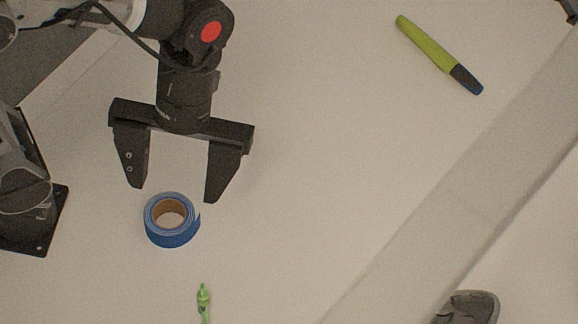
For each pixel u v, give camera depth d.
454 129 1.700
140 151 1.552
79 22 1.341
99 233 1.628
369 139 1.692
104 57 1.742
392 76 1.735
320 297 1.594
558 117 0.714
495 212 0.688
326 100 1.717
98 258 1.613
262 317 1.582
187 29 1.417
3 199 1.497
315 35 1.762
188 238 1.617
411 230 0.683
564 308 1.592
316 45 1.755
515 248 1.626
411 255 0.676
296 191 1.658
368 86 1.727
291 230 1.633
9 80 2.630
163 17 1.391
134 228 1.632
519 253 1.623
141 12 1.371
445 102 1.718
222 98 1.716
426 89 1.726
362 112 1.710
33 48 2.664
